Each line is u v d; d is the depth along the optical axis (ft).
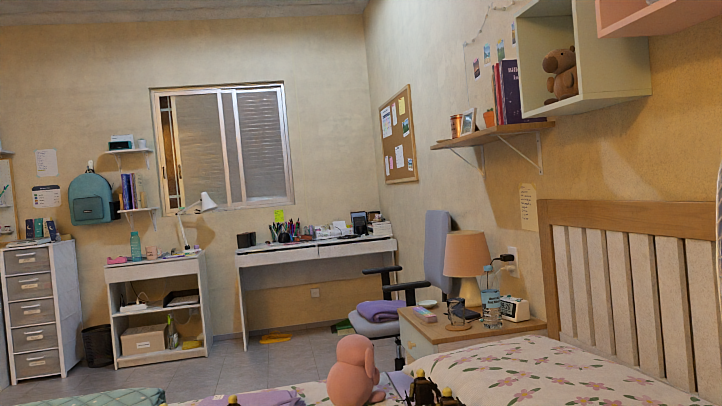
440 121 9.064
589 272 5.146
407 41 10.597
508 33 6.331
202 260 13.389
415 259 11.567
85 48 13.585
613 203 4.502
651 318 4.202
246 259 12.515
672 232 3.871
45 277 13.385
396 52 11.516
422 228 10.789
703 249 3.630
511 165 6.573
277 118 14.788
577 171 5.184
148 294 13.864
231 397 3.760
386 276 9.891
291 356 12.204
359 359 4.559
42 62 13.422
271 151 14.732
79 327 13.342
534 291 6.291
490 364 4.314
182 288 14.003
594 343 5.069
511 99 5.545
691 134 3.766
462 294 7.079
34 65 13.392
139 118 13.806
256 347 13.201
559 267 5.489
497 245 7.214
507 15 6.315
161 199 14.099
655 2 3.314
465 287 7.069
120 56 13.723
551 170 5.656
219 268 14.156
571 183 5.306
